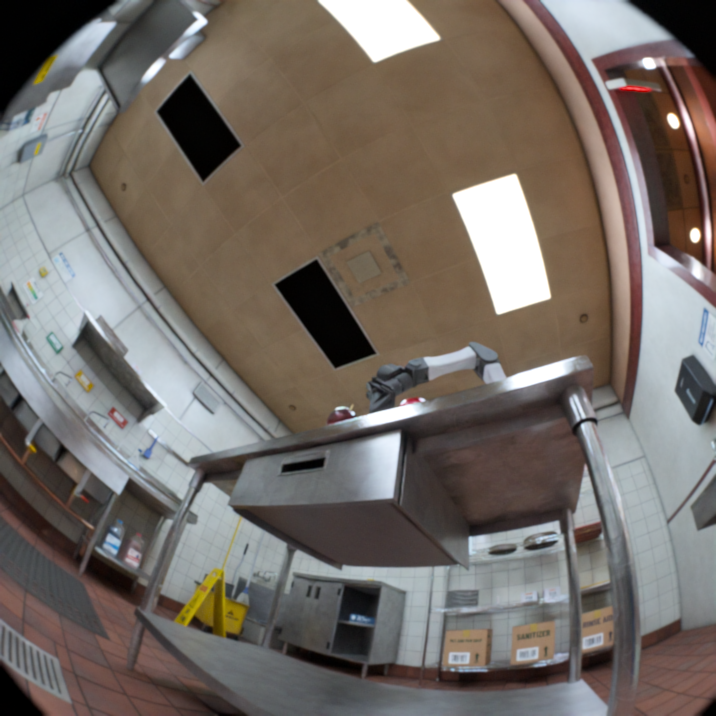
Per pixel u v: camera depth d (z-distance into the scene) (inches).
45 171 33.45
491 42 33.53
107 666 10.86
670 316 46.55
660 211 35.97
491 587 80.65
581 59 19.97
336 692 18.22
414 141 63.71
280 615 105.91
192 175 73.47
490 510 32.20
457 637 61.89
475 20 27.92
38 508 40.25
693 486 41.79
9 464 33.62
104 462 53.42
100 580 46.70
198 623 72.15
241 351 130.02
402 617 86.24
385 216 81.90
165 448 95.64
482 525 35.47
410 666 69.69
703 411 34.85
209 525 102.49
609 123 31.07
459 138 60.59
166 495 68.22
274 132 64.09
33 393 36.47
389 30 36.12
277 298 108.12
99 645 14.15
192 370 116.72
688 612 26.37
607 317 87.98
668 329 49.27
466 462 25.70
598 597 56.54
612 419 96.81
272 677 18.37
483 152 62.09
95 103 28.01
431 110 55.75
